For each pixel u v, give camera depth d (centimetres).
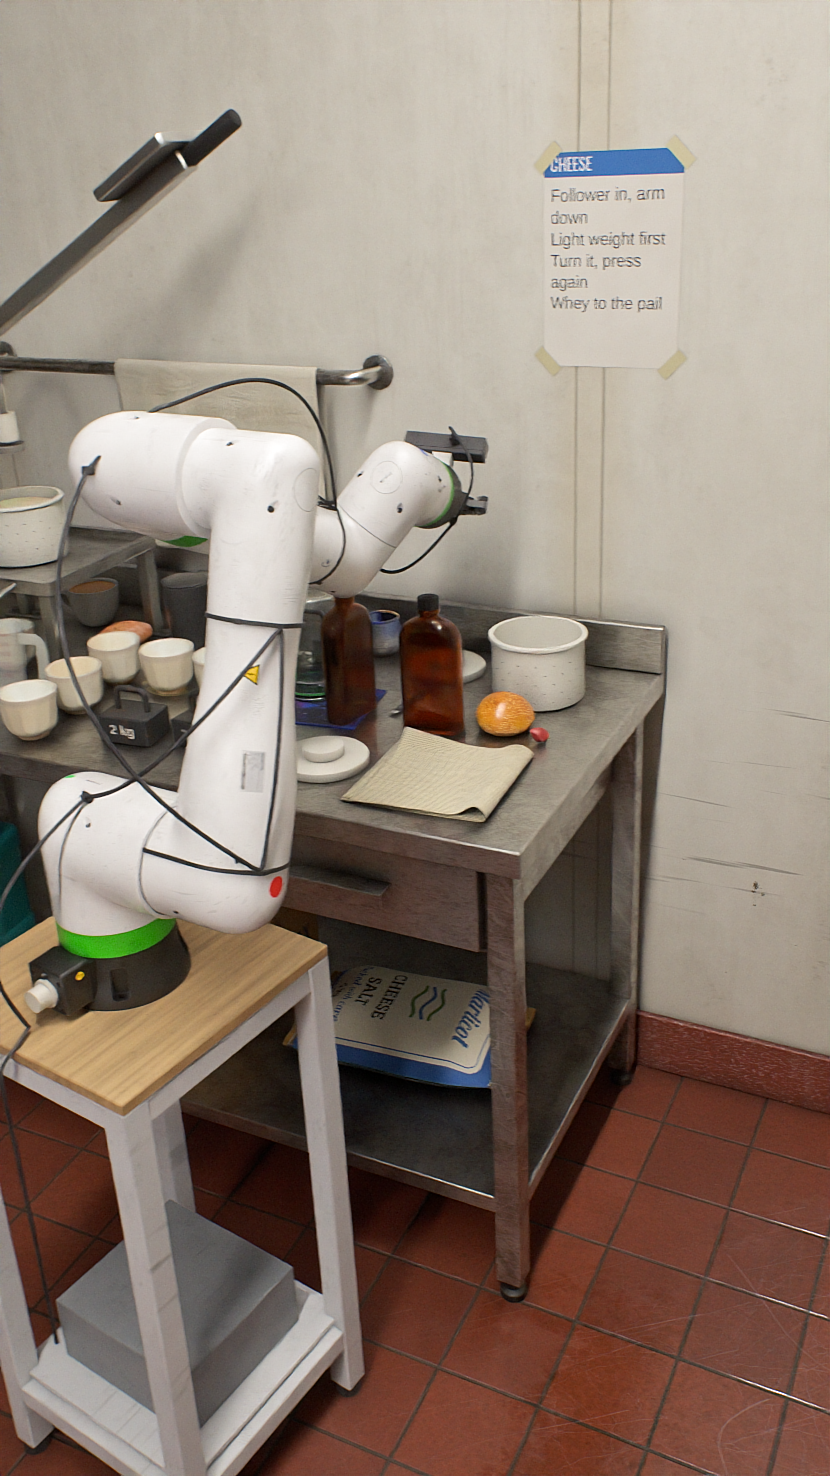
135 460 134.6
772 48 176.0
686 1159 229.2
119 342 239.8
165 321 233.7
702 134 183.7
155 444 133.8
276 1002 154.4
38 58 224.1
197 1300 175.5
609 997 238.9
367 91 201.7
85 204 231.4
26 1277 212.7
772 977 233.0
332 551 169.7
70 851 142.8
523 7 187.4
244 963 157.5
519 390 210.0
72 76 222.6
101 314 239.1
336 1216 175.4
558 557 218.6
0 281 246.0
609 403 204.4
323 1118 168.1
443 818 173.9
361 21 198.0
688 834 228.8
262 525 129.6
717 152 183.7
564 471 212.1
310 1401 189.7
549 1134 207.7
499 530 221.3
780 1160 228.1
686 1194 222.0
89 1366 178.2
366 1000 227.3
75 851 142.4
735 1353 193.8
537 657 199.6
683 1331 197.6
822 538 198.4
